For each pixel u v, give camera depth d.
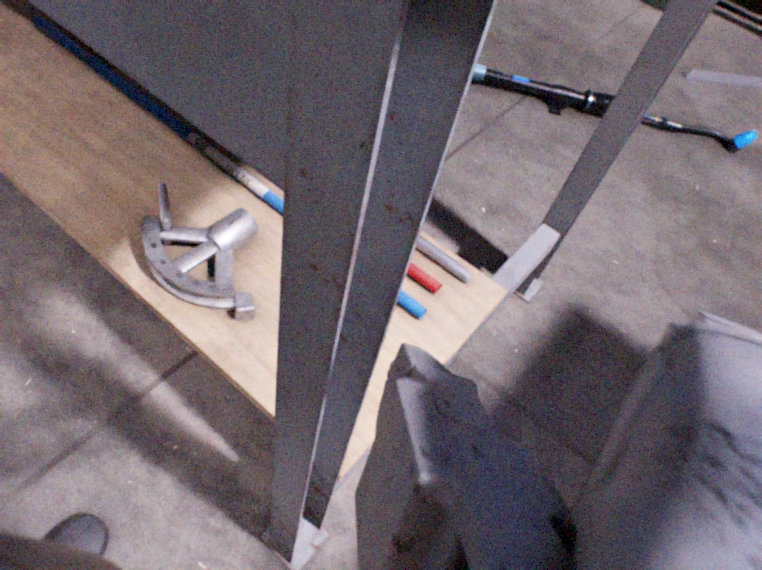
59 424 0.815
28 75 0.943
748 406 0.062
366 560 0.090
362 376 0.423
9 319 0.898
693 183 1.379
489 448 0.093
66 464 0.785
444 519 0.079
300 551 0.762
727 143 1.478
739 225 1.312
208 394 0.876
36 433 0.803
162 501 0.776
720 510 0.050
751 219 1.331
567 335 1.048
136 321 0.930
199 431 0.840
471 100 1.441
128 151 0.876
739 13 1.999
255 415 0.867
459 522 0.073
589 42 1.712
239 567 0.743
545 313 1.071
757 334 0.138
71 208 0.794
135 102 0.944
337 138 0.198
